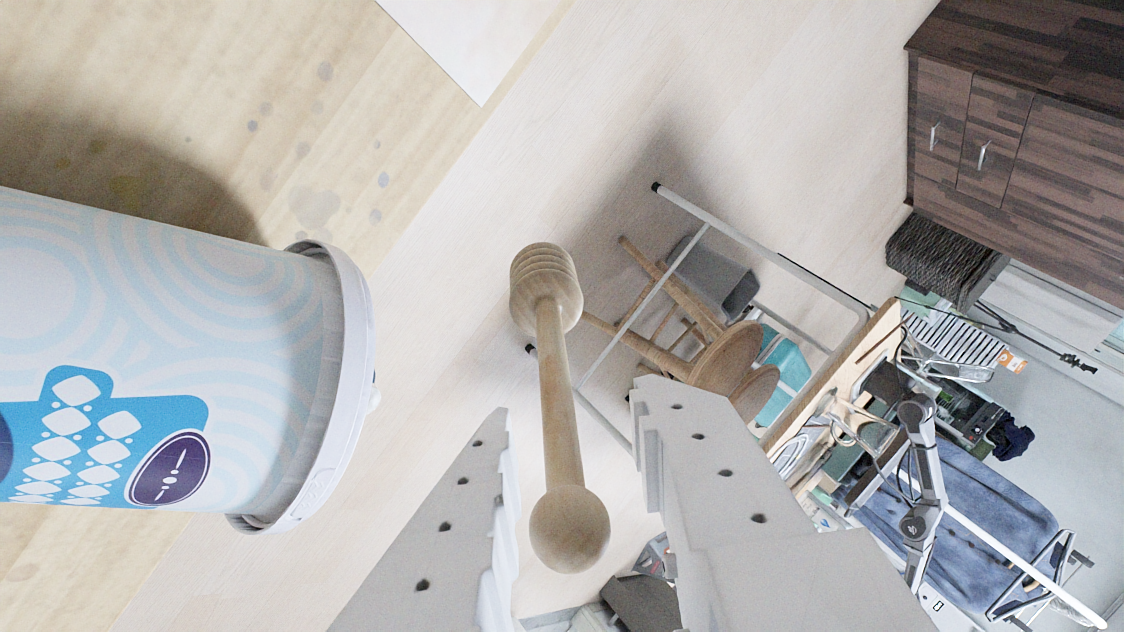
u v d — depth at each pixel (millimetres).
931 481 1343
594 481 2564
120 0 188
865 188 2656
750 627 50
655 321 2094
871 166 2557
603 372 2061
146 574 327
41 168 199
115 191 216
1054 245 2477
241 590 1489
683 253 1525
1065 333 3676
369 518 1665
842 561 56
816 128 2049
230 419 181
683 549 77
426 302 1339
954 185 2607
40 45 182
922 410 1318
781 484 80
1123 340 4064
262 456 191
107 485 172
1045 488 4833
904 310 4509
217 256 192
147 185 221
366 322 208
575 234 1540
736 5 1440
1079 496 4716
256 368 184
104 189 213
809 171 2202
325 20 228
